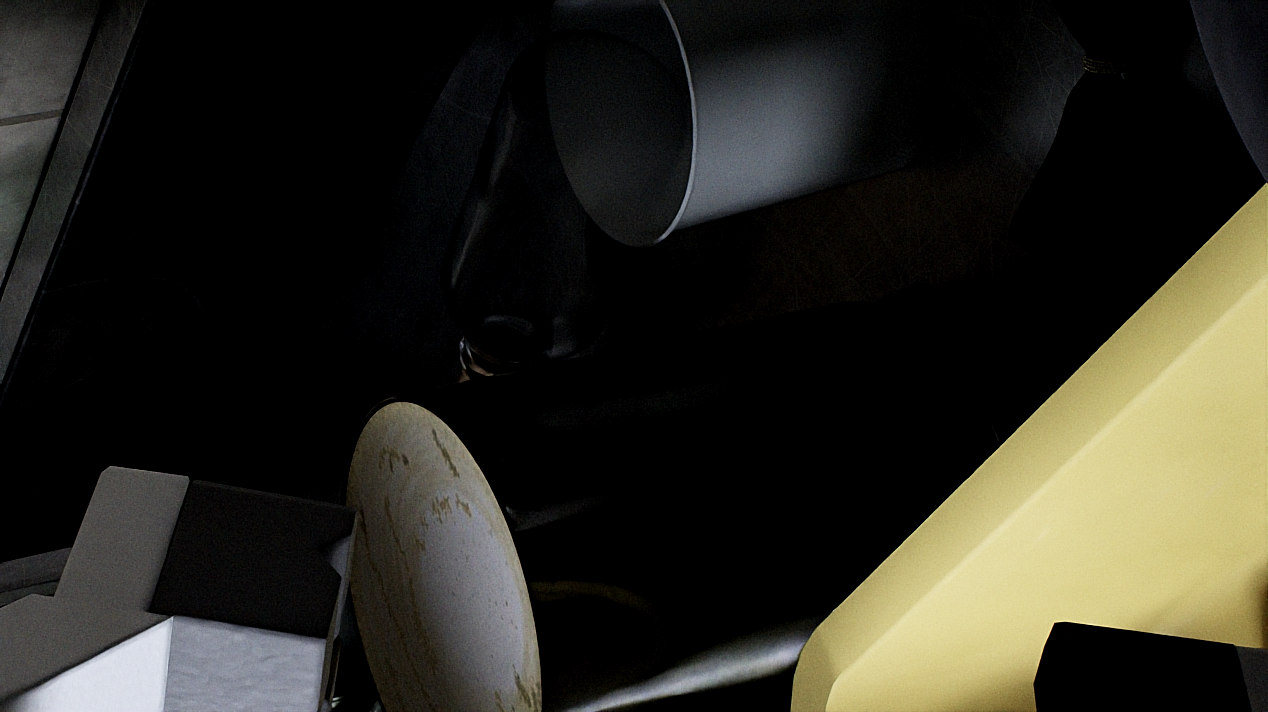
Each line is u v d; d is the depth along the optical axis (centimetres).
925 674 52.0
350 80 74.0
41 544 94.2
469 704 56.5
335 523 17.1
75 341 81.8
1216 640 52.5
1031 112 54.8
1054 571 48.8
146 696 16.1
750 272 64.4
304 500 17.3
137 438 89.4
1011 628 51.1
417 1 71.6
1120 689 16.5
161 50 69.5
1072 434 44.0
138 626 15.9
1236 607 51.8
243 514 17.0
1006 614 50.3
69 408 85.7
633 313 69.3
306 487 88.8
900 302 59.7
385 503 58.0
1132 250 52.8
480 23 73.1
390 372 81.9
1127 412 42.9
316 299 85.0
